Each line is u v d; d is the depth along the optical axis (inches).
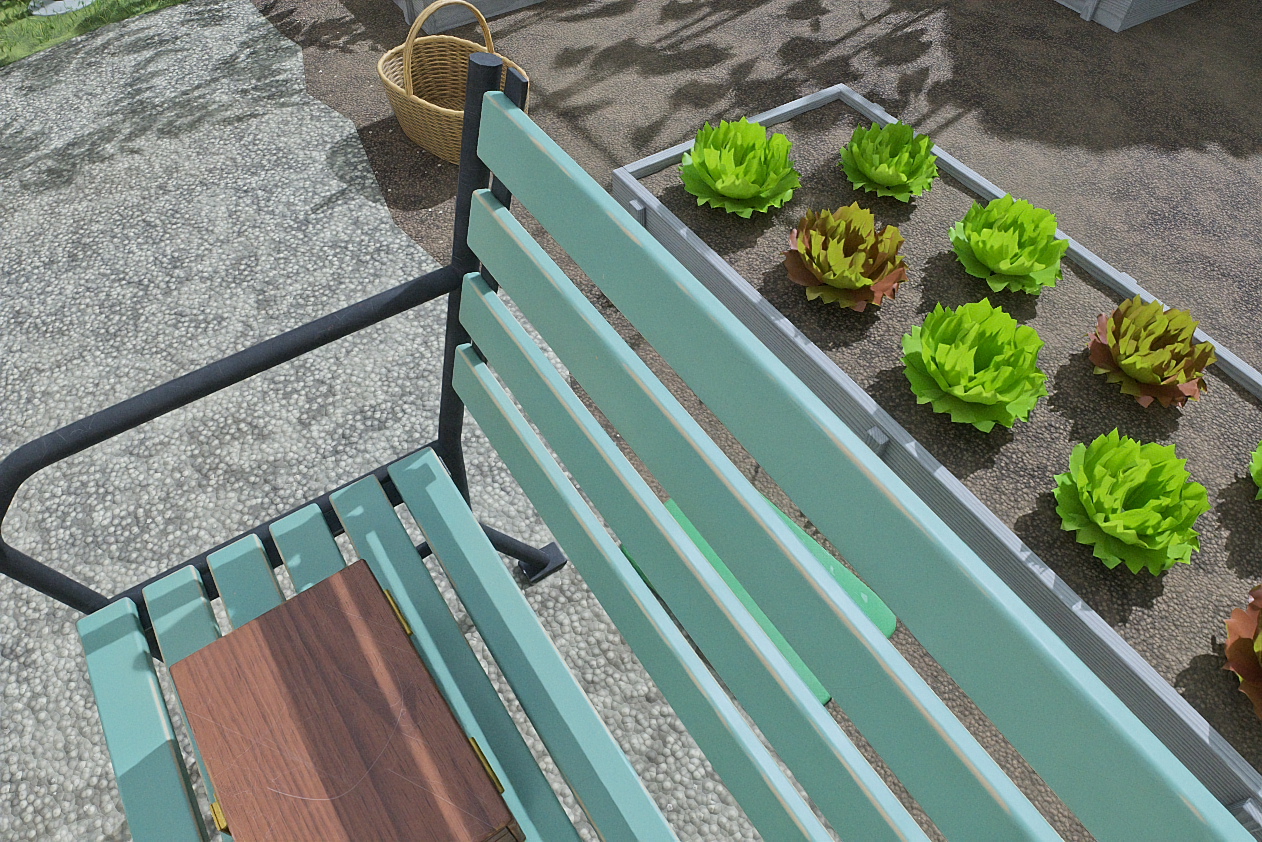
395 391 58.85
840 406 54.19
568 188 21.77
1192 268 67.50
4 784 41.74
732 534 19.90
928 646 15.61
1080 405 53.30
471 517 32.52
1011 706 14.32
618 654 46.83
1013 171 75.61
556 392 25.64
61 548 50.75
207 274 66.62
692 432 20.57
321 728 23.73
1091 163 76.68
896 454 51.15
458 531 32.11
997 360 49.29
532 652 29.08
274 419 57.26
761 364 17.53
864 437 51.87
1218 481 49.66
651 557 23.39
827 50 89.21
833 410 55.14
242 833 21.89
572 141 78.00
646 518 23.04
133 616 29.86
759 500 19.40
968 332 50.49
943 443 51.34
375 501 32.94
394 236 69.43
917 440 51.46
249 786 22.67
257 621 25.79
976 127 80.11
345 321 27.79
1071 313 58.66
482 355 30.92
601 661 46.57
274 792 22.58
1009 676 14.20
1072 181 74.81
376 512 32.62
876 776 18.67
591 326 22.82
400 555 31.44
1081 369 55.24
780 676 20.07
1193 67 88.95
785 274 60.96
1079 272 61.45
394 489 34.32
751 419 18.17
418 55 78.87
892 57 88.47
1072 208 72.28
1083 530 45.78
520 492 53.59
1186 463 50.47
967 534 48.49
